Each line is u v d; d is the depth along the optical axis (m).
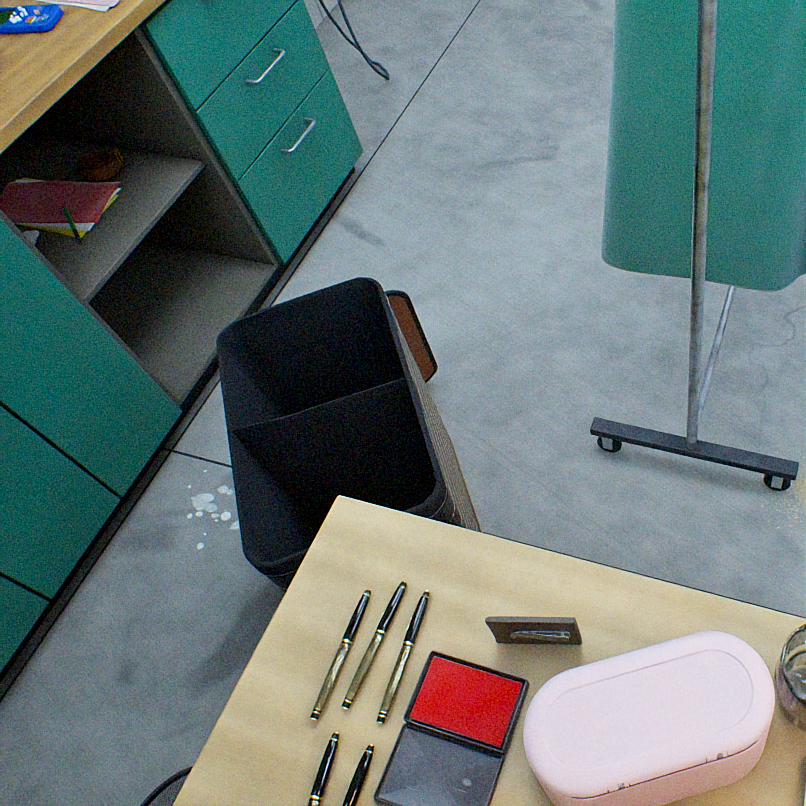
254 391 1.622
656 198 1.544
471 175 2.644
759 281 1.644
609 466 1.974
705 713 0.660
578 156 2.659
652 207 1.565
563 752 0.651
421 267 2.417
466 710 0.790
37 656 1.802
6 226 1.511
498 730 0.777
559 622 0.775
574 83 2.894
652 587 0.862
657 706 0.666
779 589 1.764
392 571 0.895
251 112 2.078
